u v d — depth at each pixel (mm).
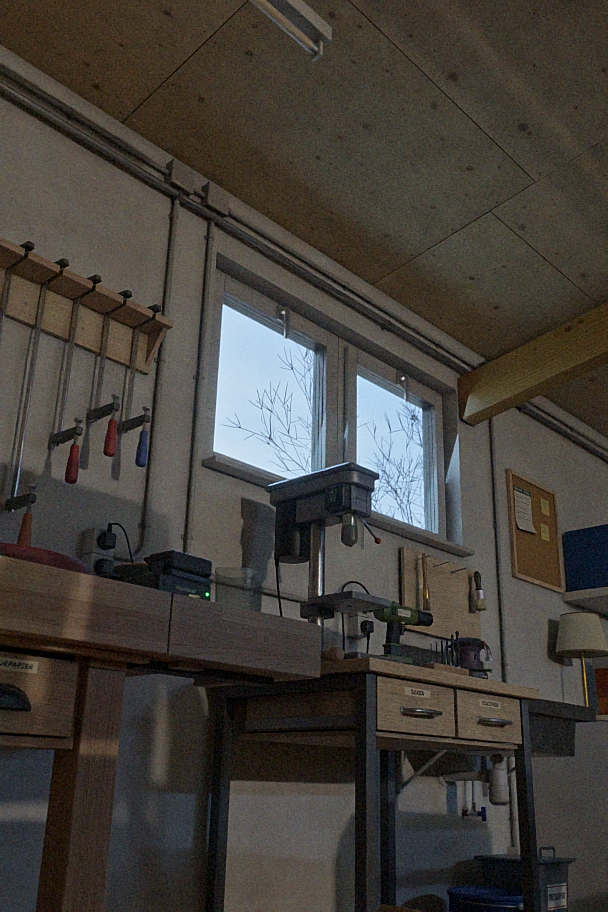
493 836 3285
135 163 2696
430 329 3784
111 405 2271
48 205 2412
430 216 3192
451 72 2636
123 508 2368
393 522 3163
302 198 3050
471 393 3781
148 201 2700
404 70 2614
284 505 2570
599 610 4309
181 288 2721
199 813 2327
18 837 1953
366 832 1962
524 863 2432
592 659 4038
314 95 2665
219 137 2775
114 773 1507
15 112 2401
